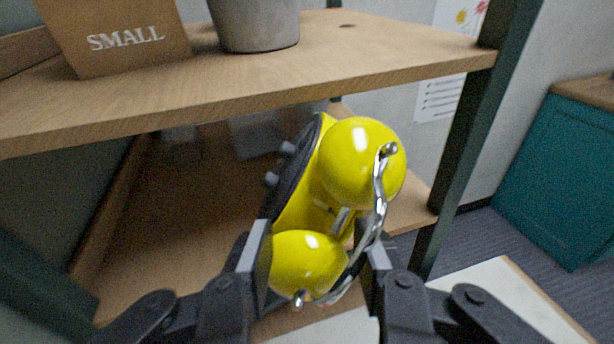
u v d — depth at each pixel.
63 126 0.189
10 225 0.297
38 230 0.331
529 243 1.547
